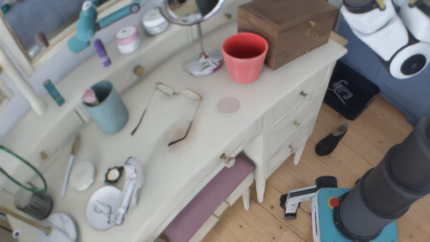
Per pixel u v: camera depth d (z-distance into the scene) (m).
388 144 1.621
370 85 1.651
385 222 0.773
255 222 1.286
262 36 0.571
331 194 0.978
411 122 1.702
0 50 0.200
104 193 0.449
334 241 0.927
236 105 0.590
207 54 0.593
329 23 0.646
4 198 0.372
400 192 0.607
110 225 0.436
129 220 0.459
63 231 0.396
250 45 0.585
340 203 0.954
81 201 0.439
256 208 1.308
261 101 0.613
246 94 0.610
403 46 0.415
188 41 0.604
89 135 0.482
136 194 0.473
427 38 0.404
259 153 0.852
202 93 0.584
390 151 0.626
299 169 1.426
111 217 0.445
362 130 1.607
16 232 0.286
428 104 1.519
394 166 0.593
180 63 0.597
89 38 0.186
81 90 0.423
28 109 0.383
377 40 0.386
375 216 0.740
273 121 0.743
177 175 0.512
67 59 0.410
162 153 0.517
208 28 0.626
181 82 0.580
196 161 0.531
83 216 0.432
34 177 0.407
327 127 1.553
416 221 1.499
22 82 0.289
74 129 0.457
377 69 1.531
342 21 1.381
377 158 1.567
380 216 0.735
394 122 1.693
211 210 0.835
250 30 0.578
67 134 0.445
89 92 0.354
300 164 1.437
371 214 0.742
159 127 0.532
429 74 1.354
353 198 0.798
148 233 0.529
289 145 1.036
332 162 1.486
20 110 0.361
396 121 1.700
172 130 0.538
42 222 0.397
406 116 1.739
